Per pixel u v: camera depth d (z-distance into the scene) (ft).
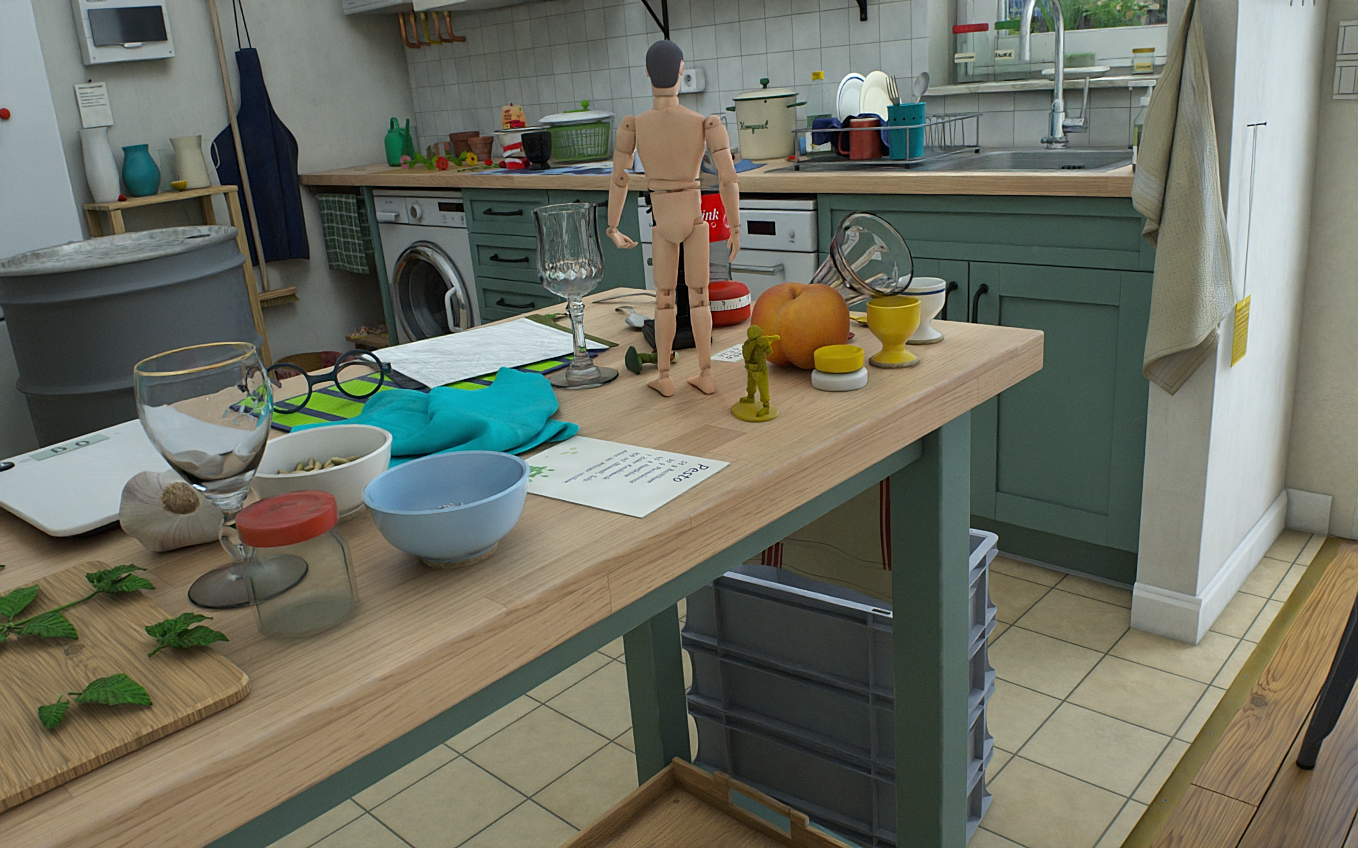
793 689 4.927
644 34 11.403
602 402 2.980
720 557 2.650
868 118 8.216
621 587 2.055
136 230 12.315
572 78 12.372
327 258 14.166
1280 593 7.263
